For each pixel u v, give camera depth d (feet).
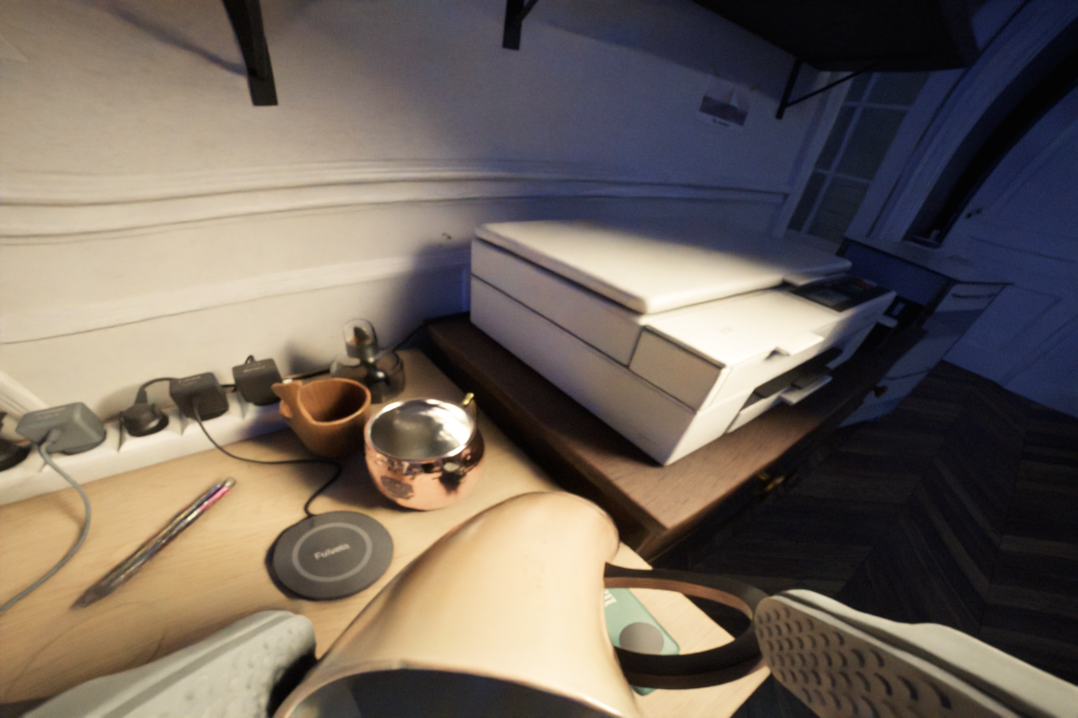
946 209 6.320
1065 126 5.051
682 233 1.649
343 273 1.519
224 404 1.182
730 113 2.057
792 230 6.654
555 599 0.306
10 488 0.895
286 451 1.249
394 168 1.326
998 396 6.494
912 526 3.749
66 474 0.856
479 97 1.347
